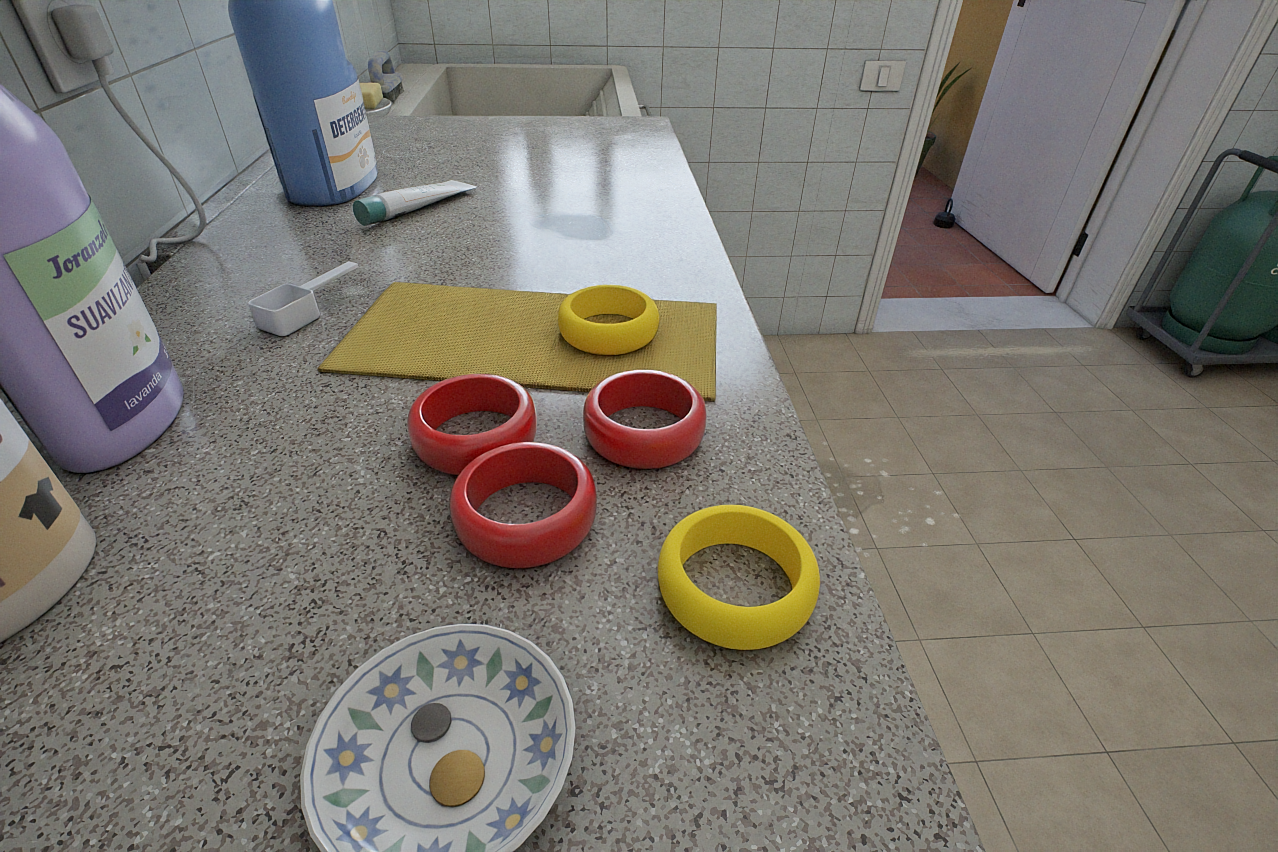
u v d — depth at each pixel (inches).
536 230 30.29
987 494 68.30
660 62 70.31
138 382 17.30
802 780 11.50
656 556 15.36
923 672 52.21
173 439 18.24
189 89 31.15
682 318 23.89
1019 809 44.40
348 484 17.01
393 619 13.87
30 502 13.18
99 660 12.99
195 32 31.78
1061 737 48.34
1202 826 43.82
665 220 31.59
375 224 30.42
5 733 11.83
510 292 25.33
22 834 10.58
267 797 11.09
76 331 15.47
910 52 71.59
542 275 26.69
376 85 50.43
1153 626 56.07
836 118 75.25
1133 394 83.14
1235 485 70.23
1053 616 56.64
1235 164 82.35
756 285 87.64
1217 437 76.65
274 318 22.06
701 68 70.98
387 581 14.64
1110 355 90.38
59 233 14.84
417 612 14.02
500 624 13.83
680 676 13.00
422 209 32.00
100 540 15.37
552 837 10.72
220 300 24.47
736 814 11.05
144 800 11.02
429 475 17.34
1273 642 55.09
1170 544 63.43
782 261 85.77
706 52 70.06
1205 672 52.76
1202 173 82.75
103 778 11.27
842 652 13.49
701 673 13.06
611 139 42.09
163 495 16.55
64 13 22.51
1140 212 87.76
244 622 13.74
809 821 10.99
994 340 92.85
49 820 10.75
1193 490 69.47
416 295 24.84
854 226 83.54
